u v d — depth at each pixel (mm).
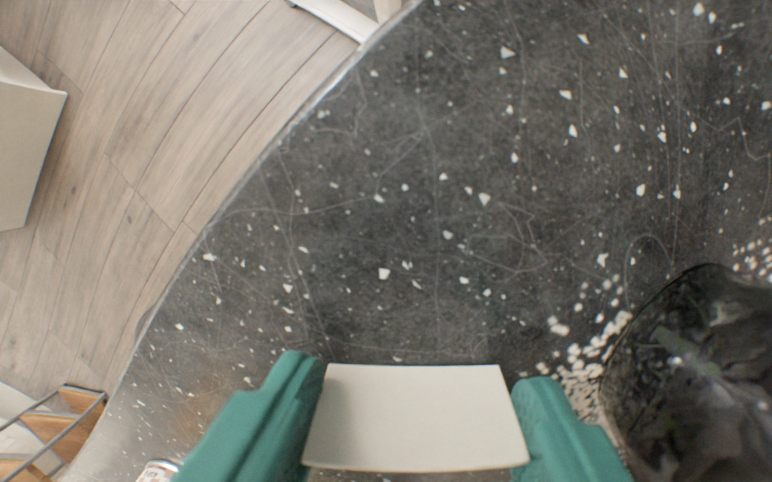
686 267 92
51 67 843
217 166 985
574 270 94
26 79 815
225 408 61
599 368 108
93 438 153
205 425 128
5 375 1529
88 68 845
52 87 868
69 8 775
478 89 77
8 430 1435
